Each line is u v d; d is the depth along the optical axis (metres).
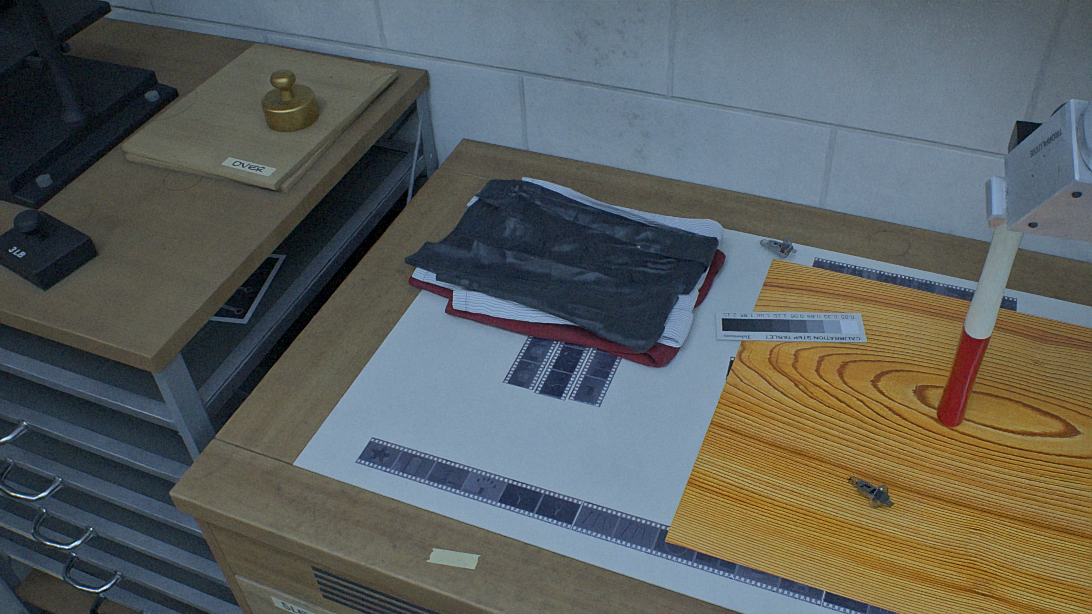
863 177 1.184
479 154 1.354
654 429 0.983
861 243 1.176
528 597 0.851
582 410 1.006
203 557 1.331
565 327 1.077
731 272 1.149
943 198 1.159
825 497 0.911
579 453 0.965
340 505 0.933
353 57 1.376
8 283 1.044
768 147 1.209
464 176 1.317
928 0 1.016
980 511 0.890
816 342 1.058
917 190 1.166
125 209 1.132
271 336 1.147
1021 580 0.836
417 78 1.317
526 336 1.089
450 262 1.155
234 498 0.945
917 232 1.186
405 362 1.069
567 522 0.907
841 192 1.210
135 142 1.204
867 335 1.062
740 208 1.237
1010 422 0.964
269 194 1.139
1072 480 0.909
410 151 1.407
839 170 1.191
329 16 1.344
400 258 1.198
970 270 1.131
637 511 0.912
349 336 1.102
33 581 1.801
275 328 1.151
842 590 0.840
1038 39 0.996
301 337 1.105
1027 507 0.890
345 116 1.221
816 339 1.059
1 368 1.139
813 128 1.167
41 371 1.117
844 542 0.874
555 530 0.901
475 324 1.107
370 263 1.194
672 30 1.156
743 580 0.853
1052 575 0.838
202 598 1.413
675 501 0.918
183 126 1.225
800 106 1.155
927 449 0.945
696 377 1.031
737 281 1.137
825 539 0.878
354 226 1.286
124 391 1.087
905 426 0.967
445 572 0.874
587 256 1.154
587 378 1.038
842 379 1.017
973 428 0.961
